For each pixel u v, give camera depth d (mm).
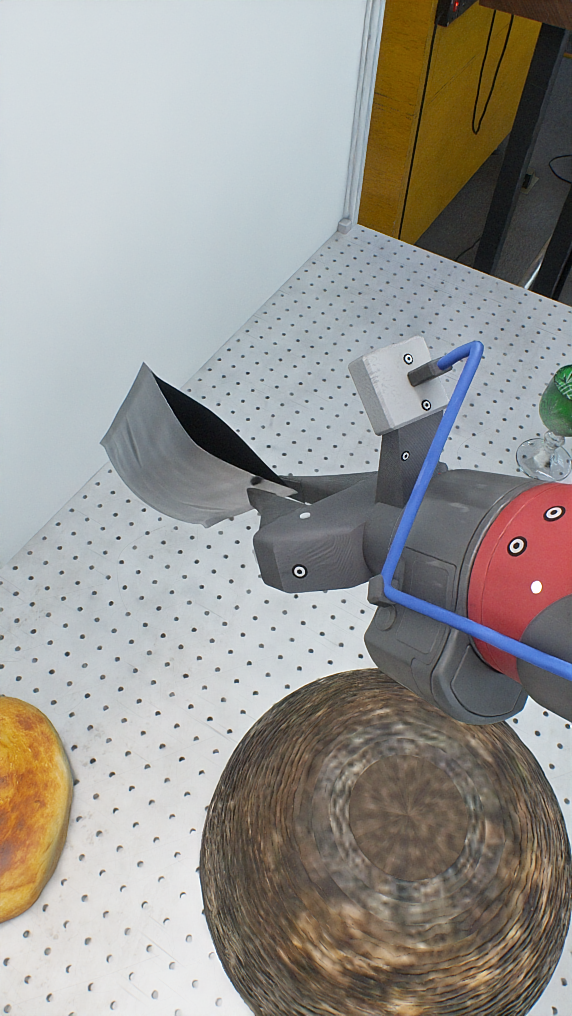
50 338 776
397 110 1876
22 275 700
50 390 815
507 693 317
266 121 943
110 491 960
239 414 1044
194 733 783
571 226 1687
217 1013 644
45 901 689
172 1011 643
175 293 943
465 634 298
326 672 827
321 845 562
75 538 918
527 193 2752
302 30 919
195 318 1015
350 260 1252
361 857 557
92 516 937
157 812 737
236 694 809
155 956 666
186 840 723
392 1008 530
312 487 469
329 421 1042
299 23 907
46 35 602
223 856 609
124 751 770
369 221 2151
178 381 1055
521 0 1312
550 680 258
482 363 1118
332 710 629
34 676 814
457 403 301
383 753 602
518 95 2647
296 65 944
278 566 380
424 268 1245
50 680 812
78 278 771
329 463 998
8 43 576
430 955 525
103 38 655
